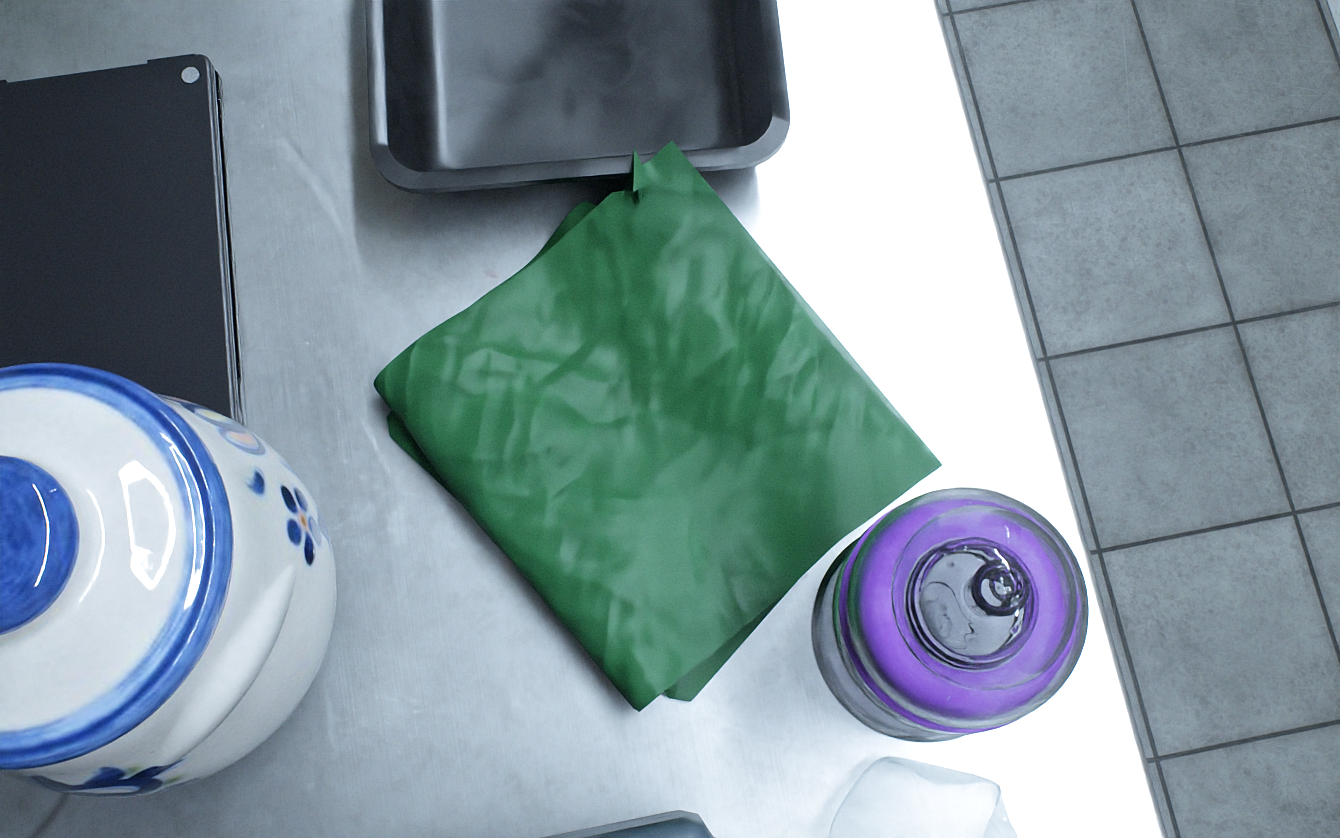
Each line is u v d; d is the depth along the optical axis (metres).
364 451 0.476
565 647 0.458
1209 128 1.436
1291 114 1.440
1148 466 1.341
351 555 0.466
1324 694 1.284
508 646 0.458
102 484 0.332
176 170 0.485
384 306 0.489
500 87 0.508
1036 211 1.412
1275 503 1.331
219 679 0.352
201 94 0.493
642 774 0.447
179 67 0.495
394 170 0.465
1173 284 1.391
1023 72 1.453
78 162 0.486
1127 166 1.425
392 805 0.445
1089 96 1.446
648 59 0.510
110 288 0.473
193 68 0.494
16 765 0.325
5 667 0.321
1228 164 1.425
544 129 0.503
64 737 0.325
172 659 0.330
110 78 0.494
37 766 0.328
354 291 0.491
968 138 0.506
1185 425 1.352
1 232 0.479
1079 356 1.371
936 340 0.485
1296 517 1.328
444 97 0.507
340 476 0.473
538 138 0.502
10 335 0.469
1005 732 0.450
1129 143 1.432
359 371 0.483
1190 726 1.276
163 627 0.330
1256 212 1.411
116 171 0.485
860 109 0.509
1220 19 1.469
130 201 0.482
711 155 0.466
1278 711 1.280
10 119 0.490
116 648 0.326
